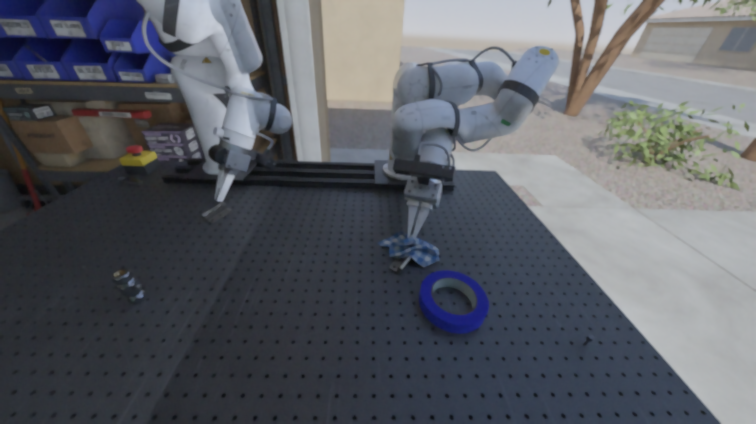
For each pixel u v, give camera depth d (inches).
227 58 21.21
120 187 30.38
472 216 28.34
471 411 13.53
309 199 29.85
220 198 25.93
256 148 71.10
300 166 36.22
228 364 14.95
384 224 26.53
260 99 24.00
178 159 58.31
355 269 21.36
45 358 14.71
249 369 14.78
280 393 13.87
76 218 25.31
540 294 20.14
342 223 26.38
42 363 14.48
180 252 22.12
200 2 17.13
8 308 17.13
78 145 56.46
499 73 26.96
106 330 16.25
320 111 67.55
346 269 21.32
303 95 59.38
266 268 21.06
